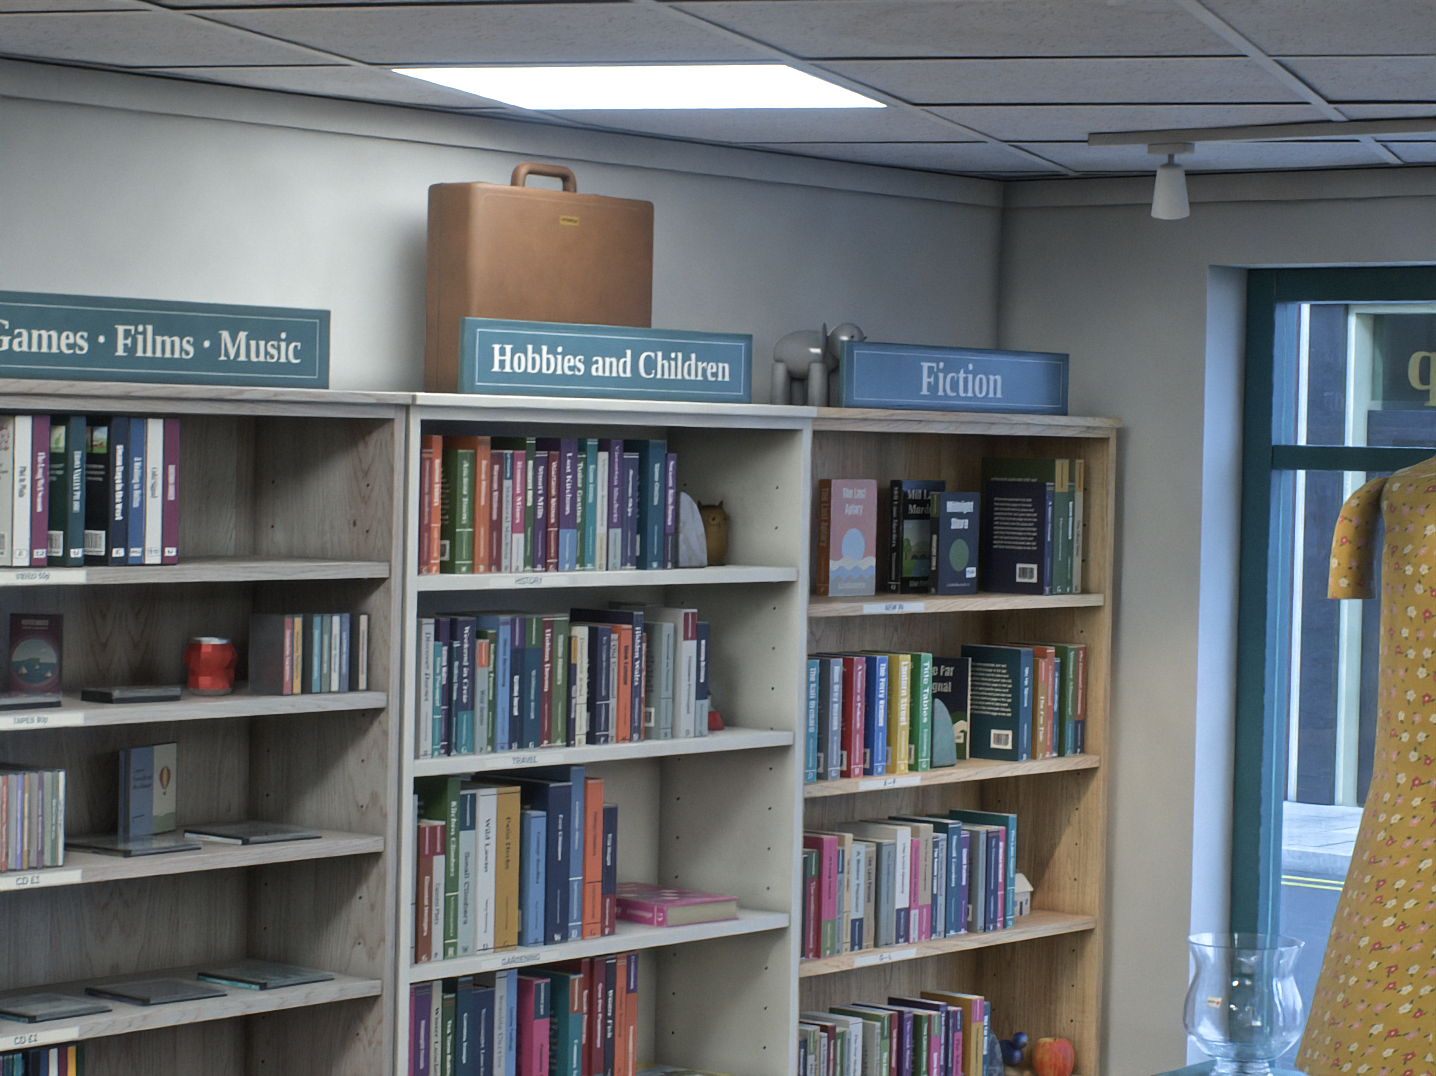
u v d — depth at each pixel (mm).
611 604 5608
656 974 5740
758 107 5169
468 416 4945
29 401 4338
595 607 5593
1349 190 6003
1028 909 6282
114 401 4444
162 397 4505
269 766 5000
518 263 5208
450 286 5159
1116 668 6329
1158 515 6269
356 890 4889
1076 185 6360
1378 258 5982
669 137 5716
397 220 5269
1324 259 6049
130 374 4488
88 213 4807
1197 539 6217
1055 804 6332
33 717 4365
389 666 4844
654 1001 5741
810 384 5835
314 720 4940
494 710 5063
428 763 4914
